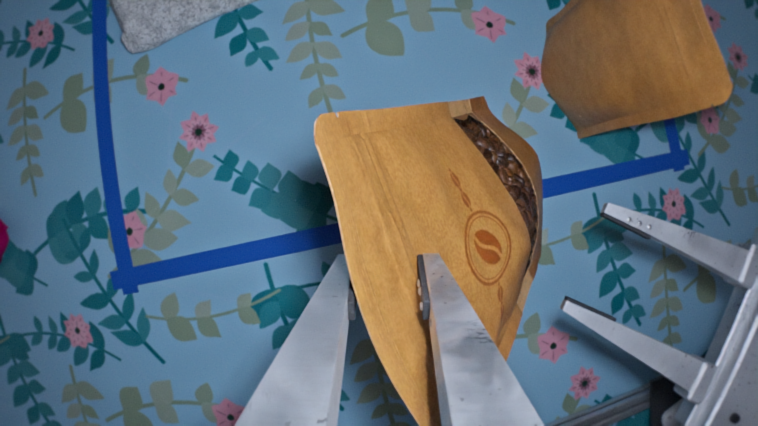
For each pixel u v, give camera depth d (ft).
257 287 1.269
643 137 1.371
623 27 0.896
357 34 1.290
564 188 1.344
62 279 1.213
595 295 1.355
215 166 1.258
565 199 1.345
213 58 1.255
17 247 1.196
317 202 1.283
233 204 1.263
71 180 1.216
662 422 1.290
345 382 1.290
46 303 1.207
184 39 1.246
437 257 0.521
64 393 1.210
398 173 0.547
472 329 0.374
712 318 1.404
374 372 1.297
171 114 1.245
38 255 1.204
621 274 1.364
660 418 1.294
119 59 1.227
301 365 0.330
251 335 1.267
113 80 1.227
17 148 1.195
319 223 1.283
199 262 1.254
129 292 1.234
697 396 0.684
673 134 1.382
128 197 1.235
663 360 0.708
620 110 1.038
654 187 1.375
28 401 1.197
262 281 1.270
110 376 1.227
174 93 1.245
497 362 0.328
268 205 1.271
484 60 1.322
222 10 1.203
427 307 0.438
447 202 0.609
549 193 1.339
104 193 1.226
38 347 1.202
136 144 1.236
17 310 1.196
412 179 0.565
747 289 0.692
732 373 0.658
